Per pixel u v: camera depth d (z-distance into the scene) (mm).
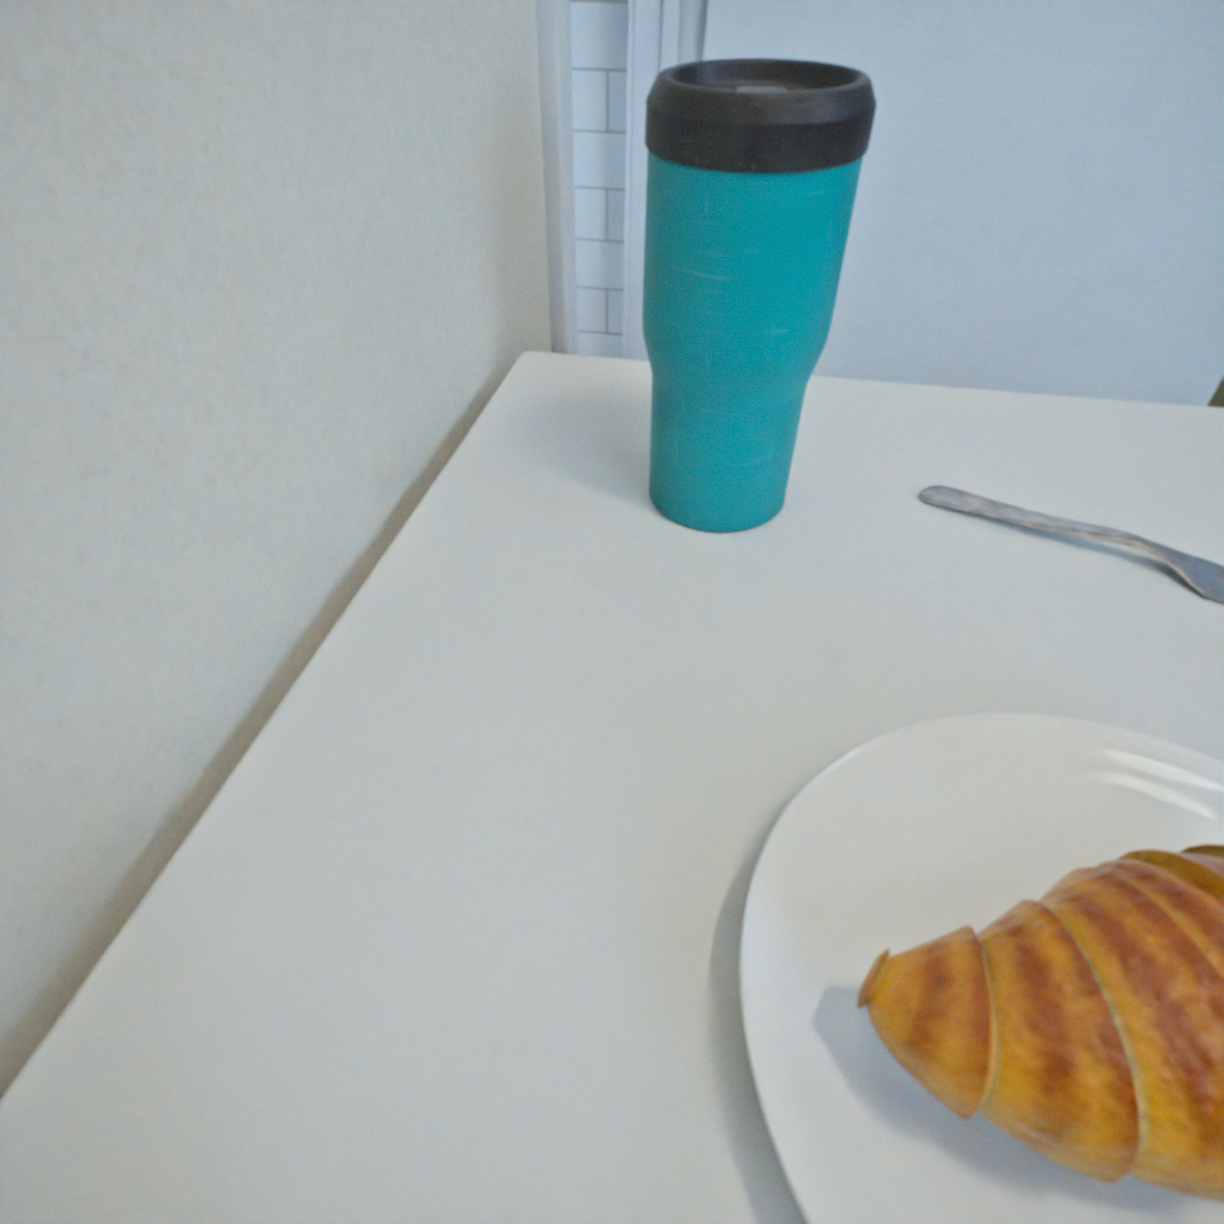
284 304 302
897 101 1304
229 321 273
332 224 326
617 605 344
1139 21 1183
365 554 392
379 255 367
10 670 209
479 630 333
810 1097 191
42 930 232
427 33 385
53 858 232
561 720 296
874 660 319
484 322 509
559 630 333
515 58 502
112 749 248
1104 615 339
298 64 292
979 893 238
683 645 326
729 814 266
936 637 329
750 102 266
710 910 241
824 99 268
